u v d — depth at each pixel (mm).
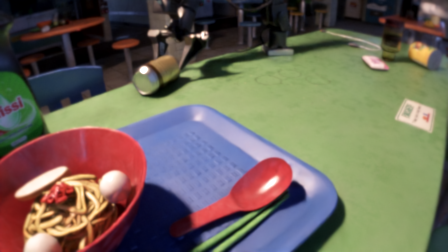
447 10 5453
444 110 443
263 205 248
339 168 313
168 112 416
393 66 705
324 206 232
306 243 222
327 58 760
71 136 264
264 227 236
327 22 5936
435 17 1982
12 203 206
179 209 260
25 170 232
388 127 394
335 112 447
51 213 185
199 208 260
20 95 301
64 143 262
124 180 215
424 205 240
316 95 514
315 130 397
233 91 540
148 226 239
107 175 213
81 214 192
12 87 288
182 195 278
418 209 237
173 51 3061
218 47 3974
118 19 7480
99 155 268
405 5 2263
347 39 1041
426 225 216
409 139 359
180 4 564
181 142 370
